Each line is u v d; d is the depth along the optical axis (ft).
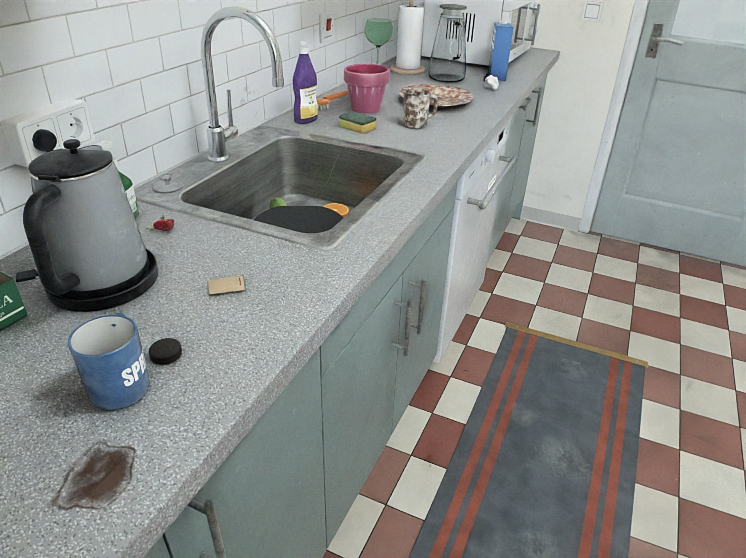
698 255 9.374
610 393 6.637
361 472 4.769
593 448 5.945
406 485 5.531
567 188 9.722
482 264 7.499
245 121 5.134
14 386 2.409
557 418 6.293
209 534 2.593
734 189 8.637
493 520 5.213
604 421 6.266
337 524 4.511
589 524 5.189
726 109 8.144
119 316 2.346
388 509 5.302
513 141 7.526
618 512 5.299
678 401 6.565
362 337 3.883
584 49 8.514
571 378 6.840
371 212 3.874
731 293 8.503
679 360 7.179
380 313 4.114
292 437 3.207
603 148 9.131
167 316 2.855
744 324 7.852
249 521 2.962
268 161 4.967
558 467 5.732
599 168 9.319
